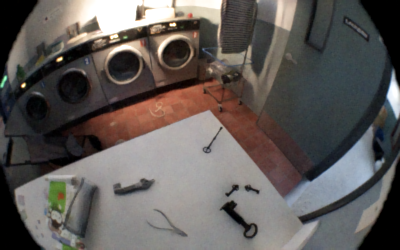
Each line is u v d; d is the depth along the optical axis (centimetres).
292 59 100.5
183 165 50.1
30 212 19.5
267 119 161.2
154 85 201.5
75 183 39.5
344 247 7.5
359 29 33.4
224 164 51.1
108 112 184.9
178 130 60.5
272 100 145.3
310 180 126.7
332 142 91.3
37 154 60.3
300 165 131.9
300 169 132.8
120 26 130.7
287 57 103.7
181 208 40.0
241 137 168.3
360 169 127.0
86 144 146.5
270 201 41.5
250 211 39.5
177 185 45.0
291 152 140.5
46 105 107.9
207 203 41.5
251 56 164.0
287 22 101.5
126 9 127.3
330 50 68.8
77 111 152.1
